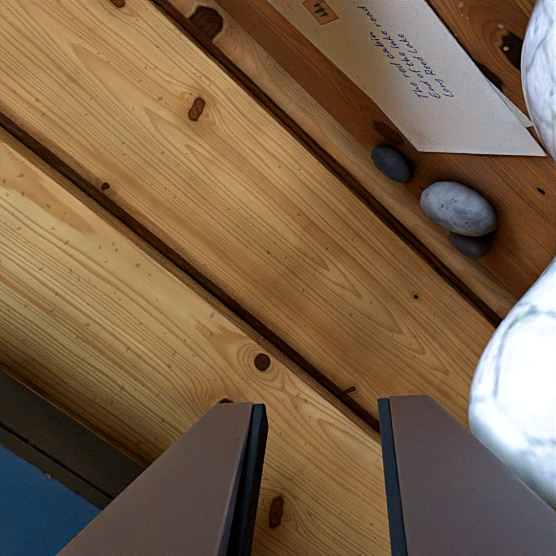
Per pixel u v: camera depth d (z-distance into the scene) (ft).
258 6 1.175
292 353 1.425
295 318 1.379
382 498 1.423
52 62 1.214
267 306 1.353
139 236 1.271
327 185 1.451
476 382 0.307
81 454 1.015
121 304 1.220
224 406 0.294
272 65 1.418
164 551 0.218
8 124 1.218
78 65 1.235
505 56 0.786
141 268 1.243
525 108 0.853
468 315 1.588
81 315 1.187
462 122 0.994
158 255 1.276
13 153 1.165
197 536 0.223
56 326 1.166
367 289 1.468
